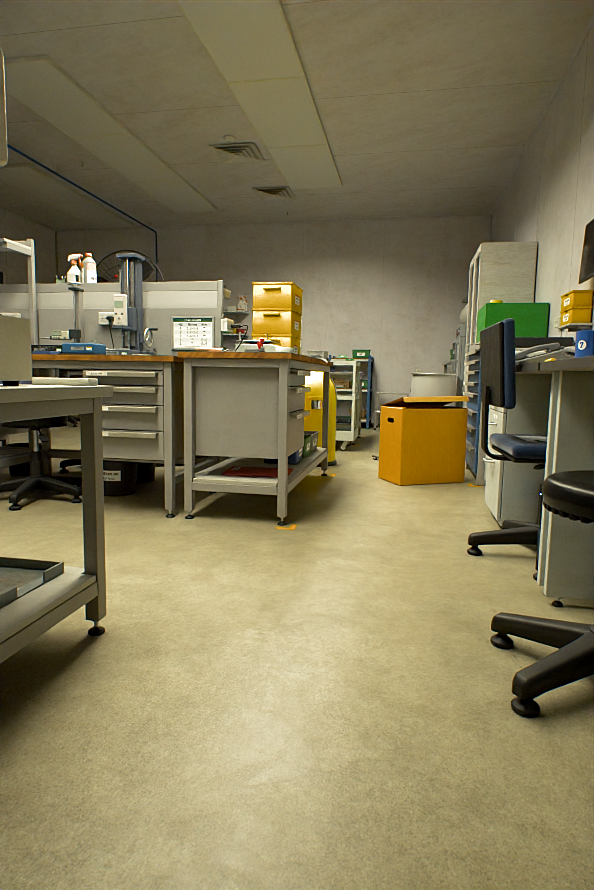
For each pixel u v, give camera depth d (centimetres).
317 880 77.0
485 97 437.4
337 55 384.2
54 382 138.8
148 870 78.1
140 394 266.7
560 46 369.1
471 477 398.8
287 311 355.2
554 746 106.3
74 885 75.6
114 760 100.2
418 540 240.5
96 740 105.6
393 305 783.5
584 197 343.6
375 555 219.0
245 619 159.2
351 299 793.6
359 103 450.7
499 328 195.1
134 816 87.6
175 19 348.5
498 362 198.2
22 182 643.6
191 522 263.0
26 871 77.6
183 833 84.5
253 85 419.4
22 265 796.9
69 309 339.3
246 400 261.4
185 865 79.0
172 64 399.1
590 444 165.1
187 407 262.9
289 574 196.2
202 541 233.2
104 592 149.1
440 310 772.2
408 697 121.7
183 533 244.5
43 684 124.2
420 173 601.5
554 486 122.0
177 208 733.0
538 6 330.2
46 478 302.6
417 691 124.2
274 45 368.2
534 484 250.5
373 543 234.9
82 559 207.9
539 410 246.6
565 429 166.0
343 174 608.7
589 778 97.9
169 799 91.2
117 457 272.7
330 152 541.4
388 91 431.1
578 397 164.3
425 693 123.4
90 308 339.7
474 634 152.5
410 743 106.4
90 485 143.0
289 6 334.3
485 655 141.0
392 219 770.5
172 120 487.0
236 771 98.0
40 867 78.3
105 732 108.0
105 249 856.1
